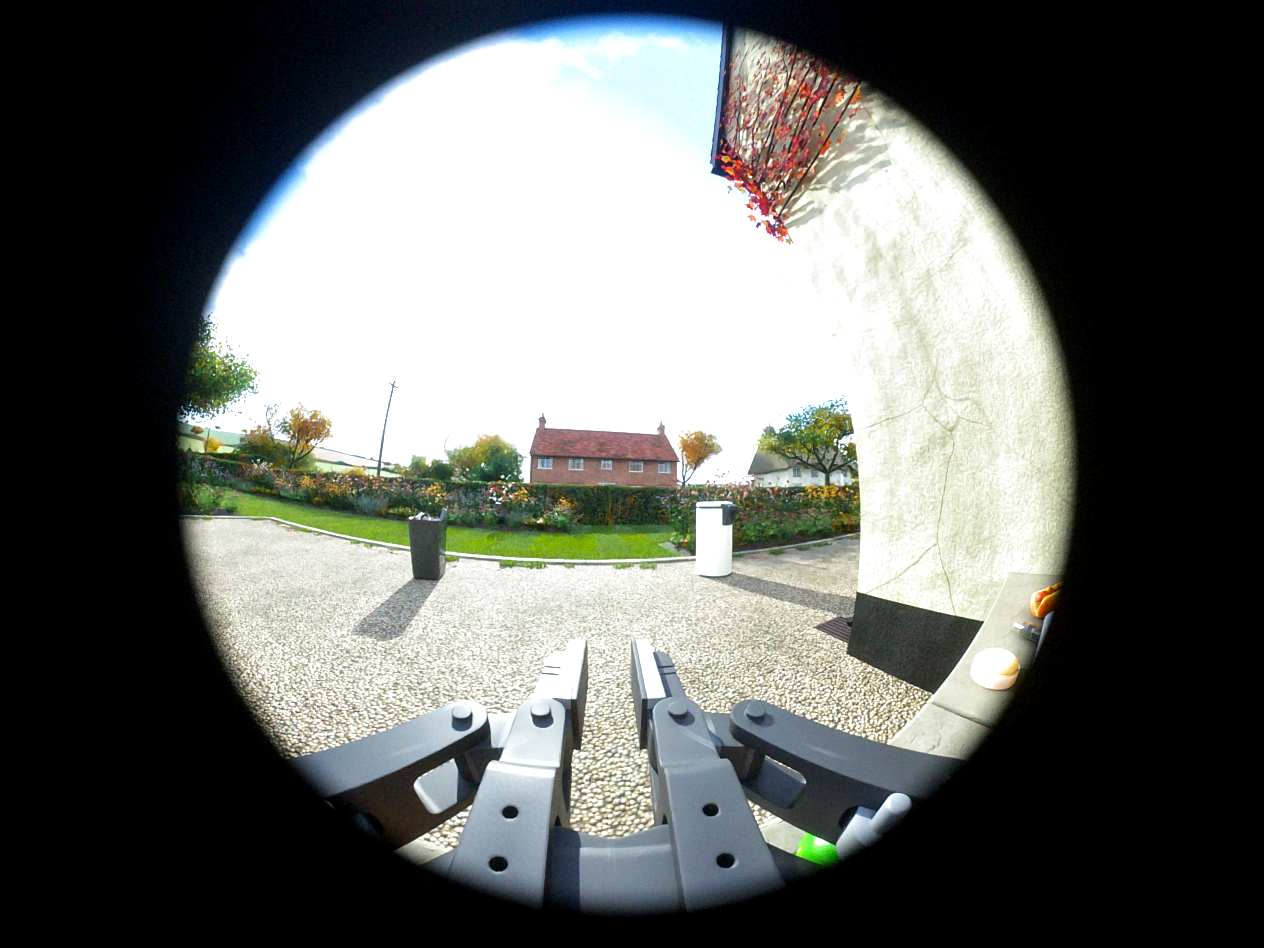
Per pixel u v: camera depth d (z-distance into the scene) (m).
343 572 1.281
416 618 1.027
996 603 0.160
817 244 0.869
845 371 0.884
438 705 0.507
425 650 0.782
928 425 0.529
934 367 0.479
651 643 1.099
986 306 0.240
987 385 0.302
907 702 0.340
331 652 0.500
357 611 0.873
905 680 0.428
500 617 1.267
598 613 1.459
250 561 0.693
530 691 0.694
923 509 0.542
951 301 0.354
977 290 0.251
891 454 0.686
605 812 0.266
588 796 0.308
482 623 1.156
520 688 0.701
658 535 5.061
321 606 0.752
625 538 4.571
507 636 1.068
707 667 0.865
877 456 0.750
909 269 0.467
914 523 0.572
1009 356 0.212
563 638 1.121
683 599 1.686
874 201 0.473
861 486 0.823
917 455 0.576
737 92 0.837
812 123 0.499
